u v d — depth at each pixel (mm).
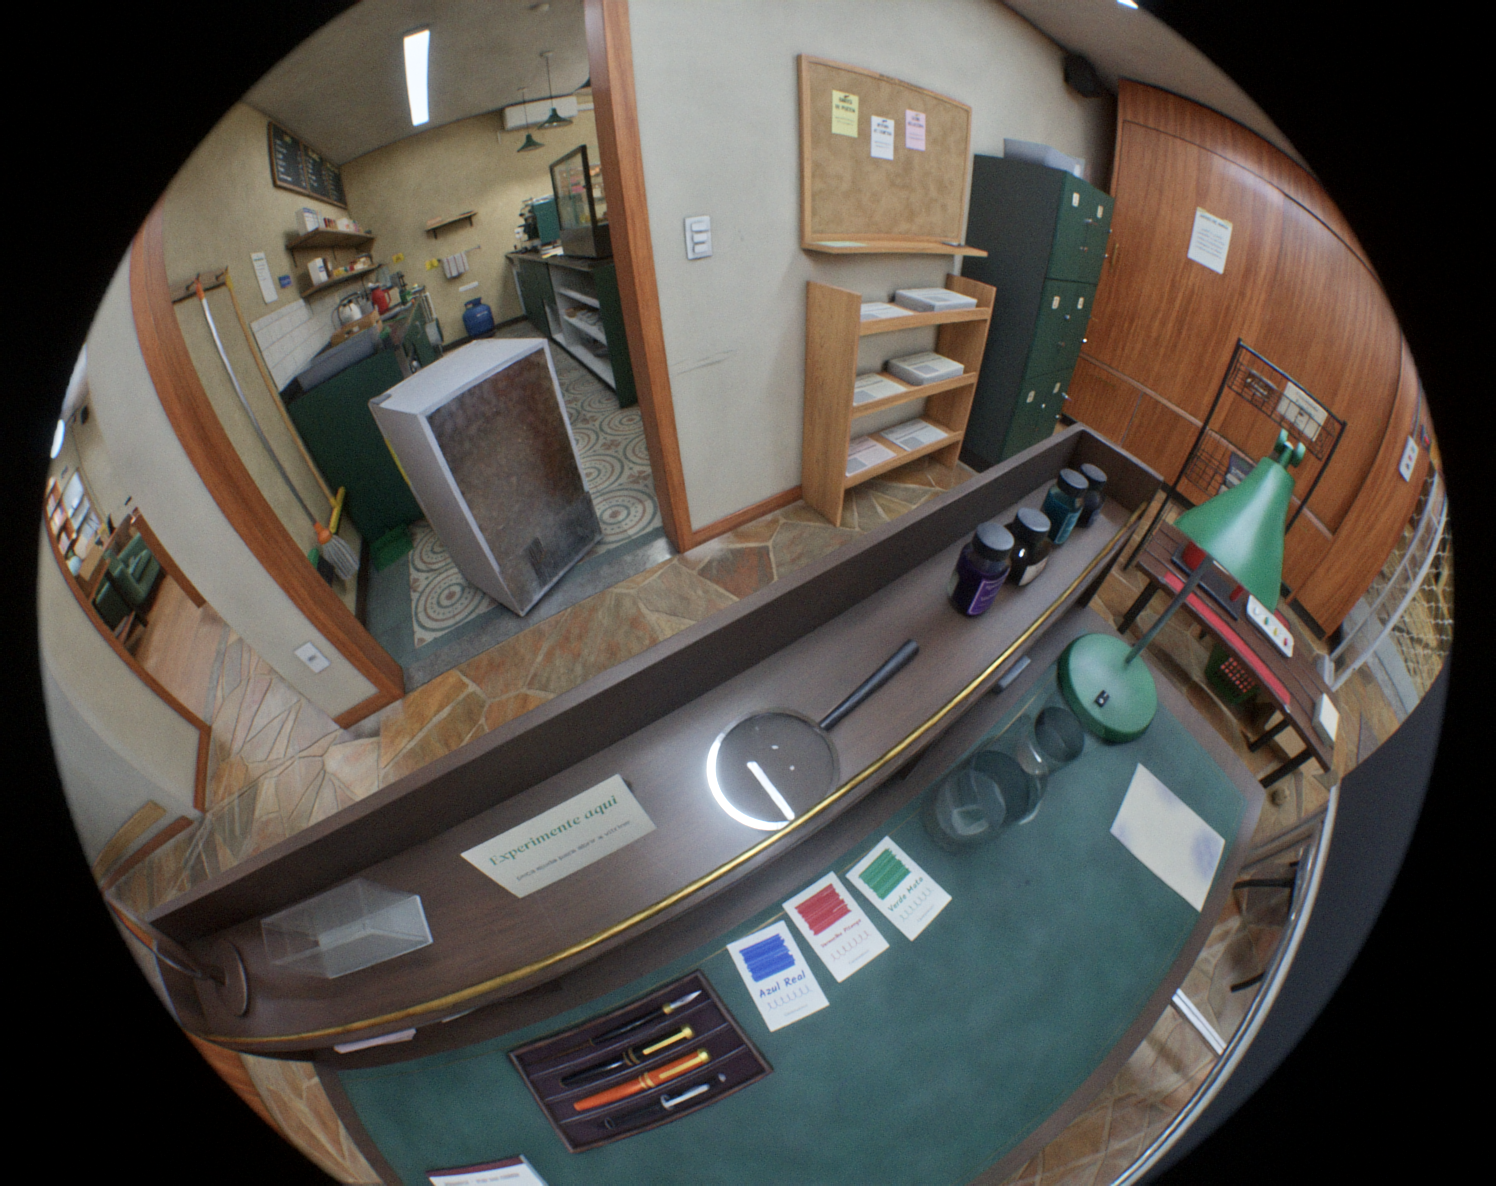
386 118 1640
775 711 294
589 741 275
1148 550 1098
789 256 1183
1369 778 142
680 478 1535
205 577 687
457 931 202
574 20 1229
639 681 264
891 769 272
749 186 962
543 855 217
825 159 966
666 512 1689
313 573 1015
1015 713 463
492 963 192
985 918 326
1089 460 455
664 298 1093
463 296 4097
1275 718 929
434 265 3631
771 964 320
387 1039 225
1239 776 351
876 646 333
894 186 1123
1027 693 478
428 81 1363
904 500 1944
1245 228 776
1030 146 970
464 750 225
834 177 1023
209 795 987
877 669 309
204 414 536
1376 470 626
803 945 331
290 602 927
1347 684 1007
